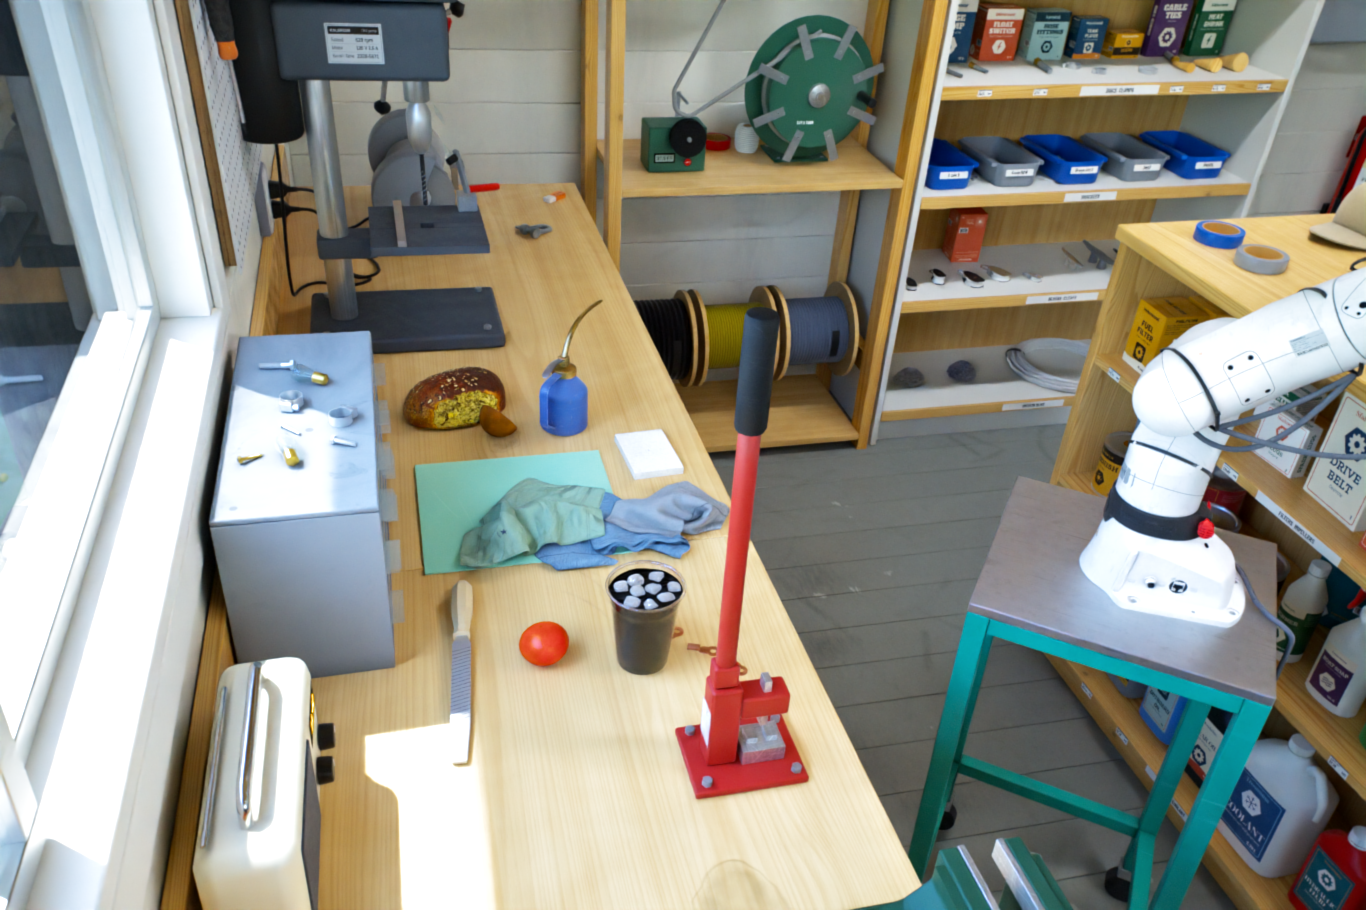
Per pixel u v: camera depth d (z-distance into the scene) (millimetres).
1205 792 1595
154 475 1194
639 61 3174
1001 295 3430
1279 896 2141
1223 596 1596
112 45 1312
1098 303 4013
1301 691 2039
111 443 1184
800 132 3074
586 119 3152
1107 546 1637
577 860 1152
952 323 3906
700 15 3148
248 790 976
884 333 3365
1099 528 1667
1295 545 2359
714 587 1531
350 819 1181
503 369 2021
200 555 1218
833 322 3455
